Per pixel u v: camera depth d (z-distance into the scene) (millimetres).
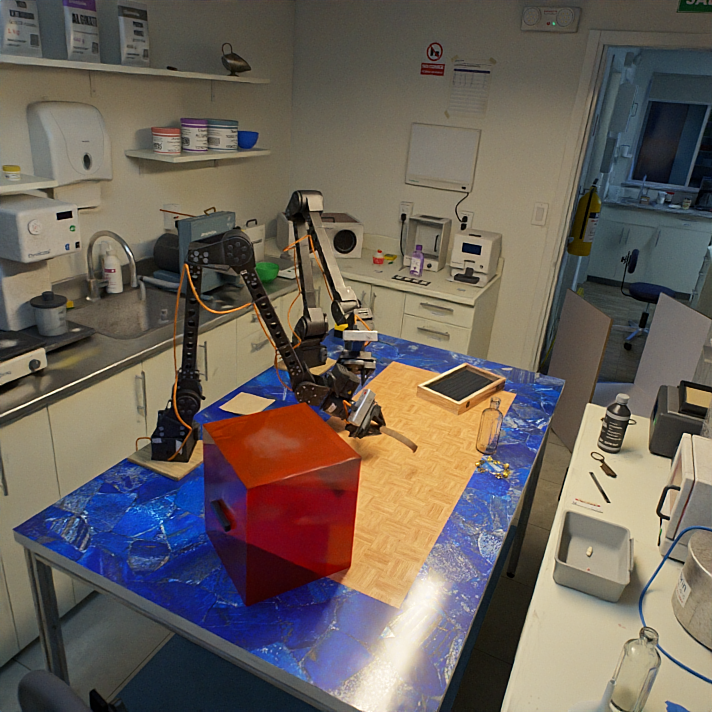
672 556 1346
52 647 1353
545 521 2793
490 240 2973
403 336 3118
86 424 1929
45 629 1329
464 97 3115
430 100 3197
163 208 2808
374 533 1302
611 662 1092
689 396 1787
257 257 3131
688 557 1184
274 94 3374
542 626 1156
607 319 3030
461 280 3062
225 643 1029
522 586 2405
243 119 3181
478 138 3115
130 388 2072
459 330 2969
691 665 1100
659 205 6371
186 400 1411
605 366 4548
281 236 3362
